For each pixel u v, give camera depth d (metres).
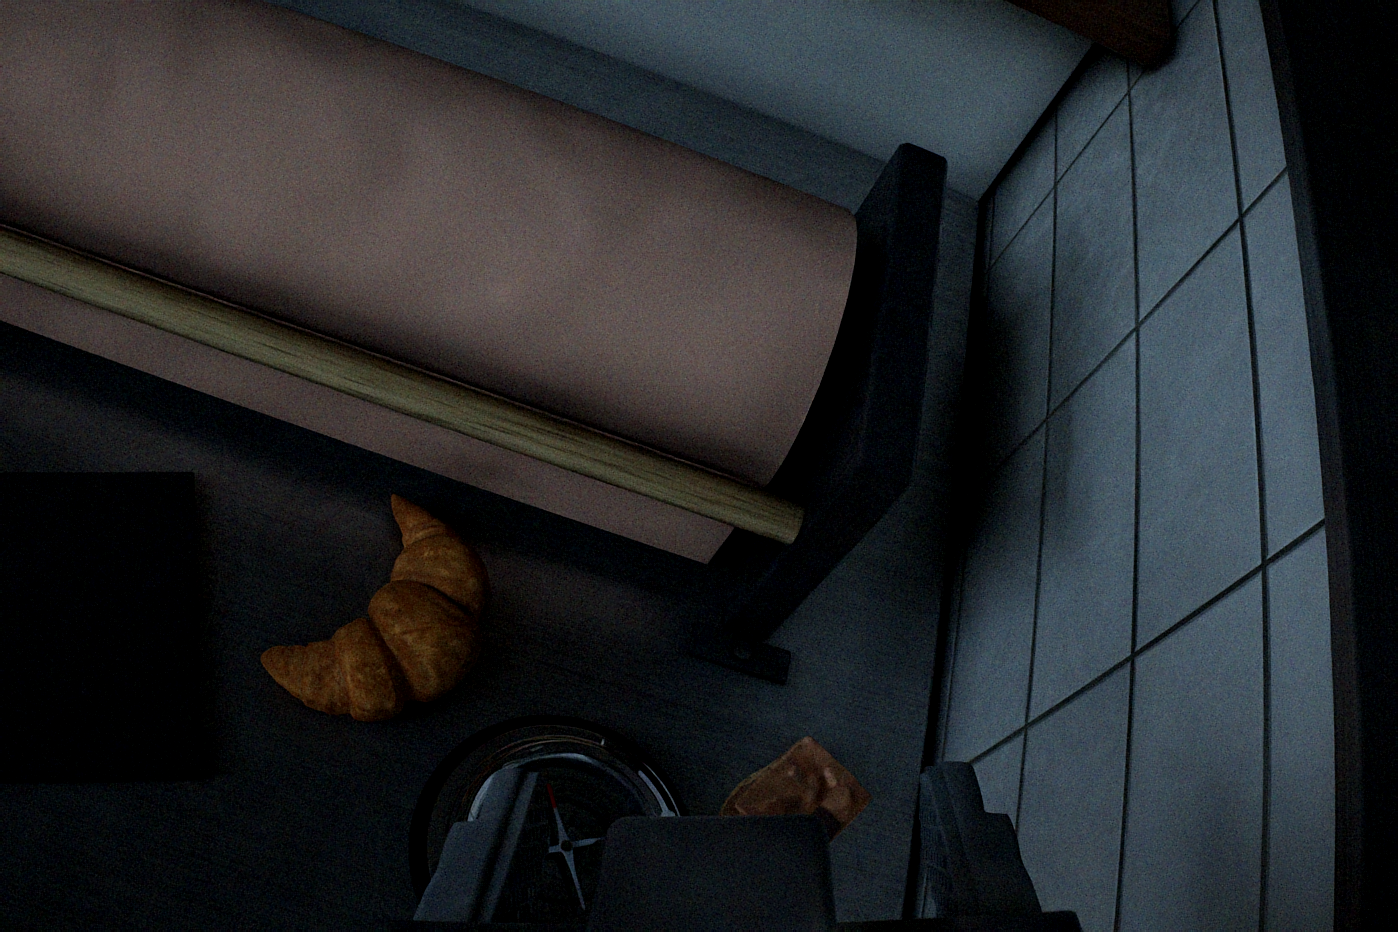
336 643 0.674
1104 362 0.754
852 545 0.681
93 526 0.687
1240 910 0.468
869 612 0.824
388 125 0.642
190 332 0.635
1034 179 0.963
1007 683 0.741
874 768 0.774
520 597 0.759
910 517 0.868
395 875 0.662
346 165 0.634
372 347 0.680
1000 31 0.903
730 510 0.677
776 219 0.688
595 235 0.656
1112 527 0.682
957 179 1.026
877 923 0.202
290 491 0.745
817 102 0.991
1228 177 0.669
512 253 0.649
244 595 0.708
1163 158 0.756
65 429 0.718
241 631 0.698
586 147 0.672
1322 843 0.437
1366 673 0.439
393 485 0.767
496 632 0.744
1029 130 0.972
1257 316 0.602
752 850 0.184
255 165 0.628
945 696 0.819
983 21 0.899
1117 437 0.709
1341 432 0.494
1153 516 0.643
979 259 1.030
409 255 0.645
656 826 0.191
